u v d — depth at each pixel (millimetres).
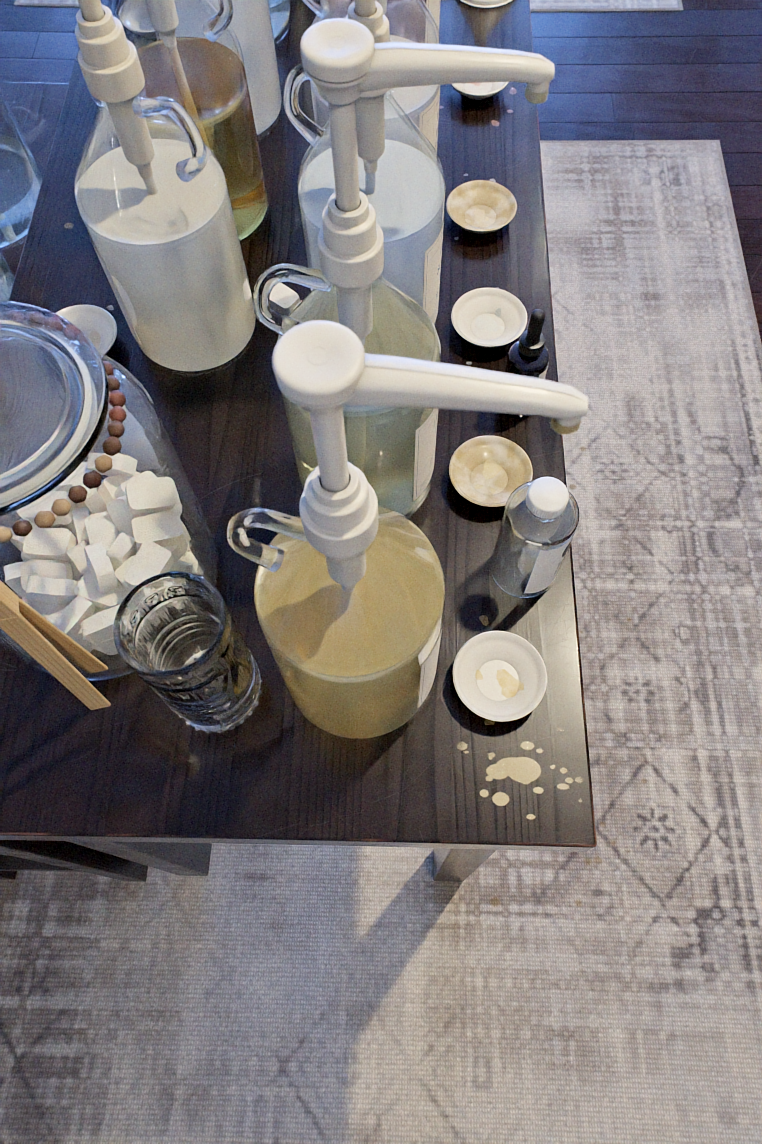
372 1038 1353
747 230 2135
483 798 655
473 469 781
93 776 665
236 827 647
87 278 898
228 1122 1307
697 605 1679
